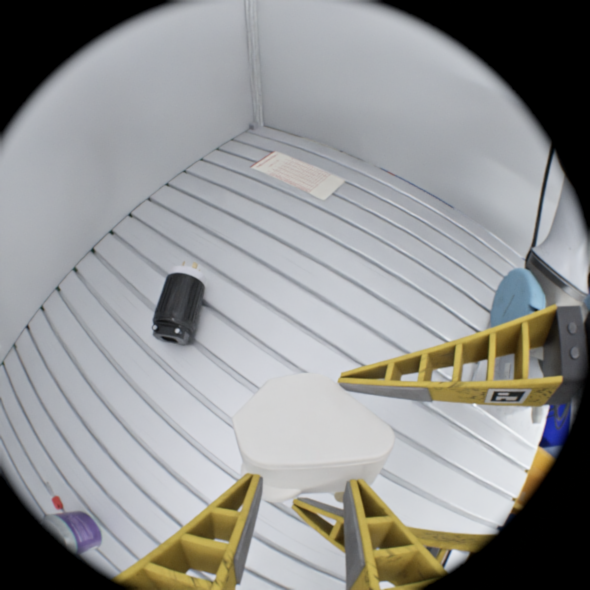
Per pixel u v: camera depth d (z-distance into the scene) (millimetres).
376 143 530
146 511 278
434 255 457
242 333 412
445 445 309
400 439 322
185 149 548
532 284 192
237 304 421
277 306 417
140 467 309
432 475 291
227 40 405
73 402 348
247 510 62
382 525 55
